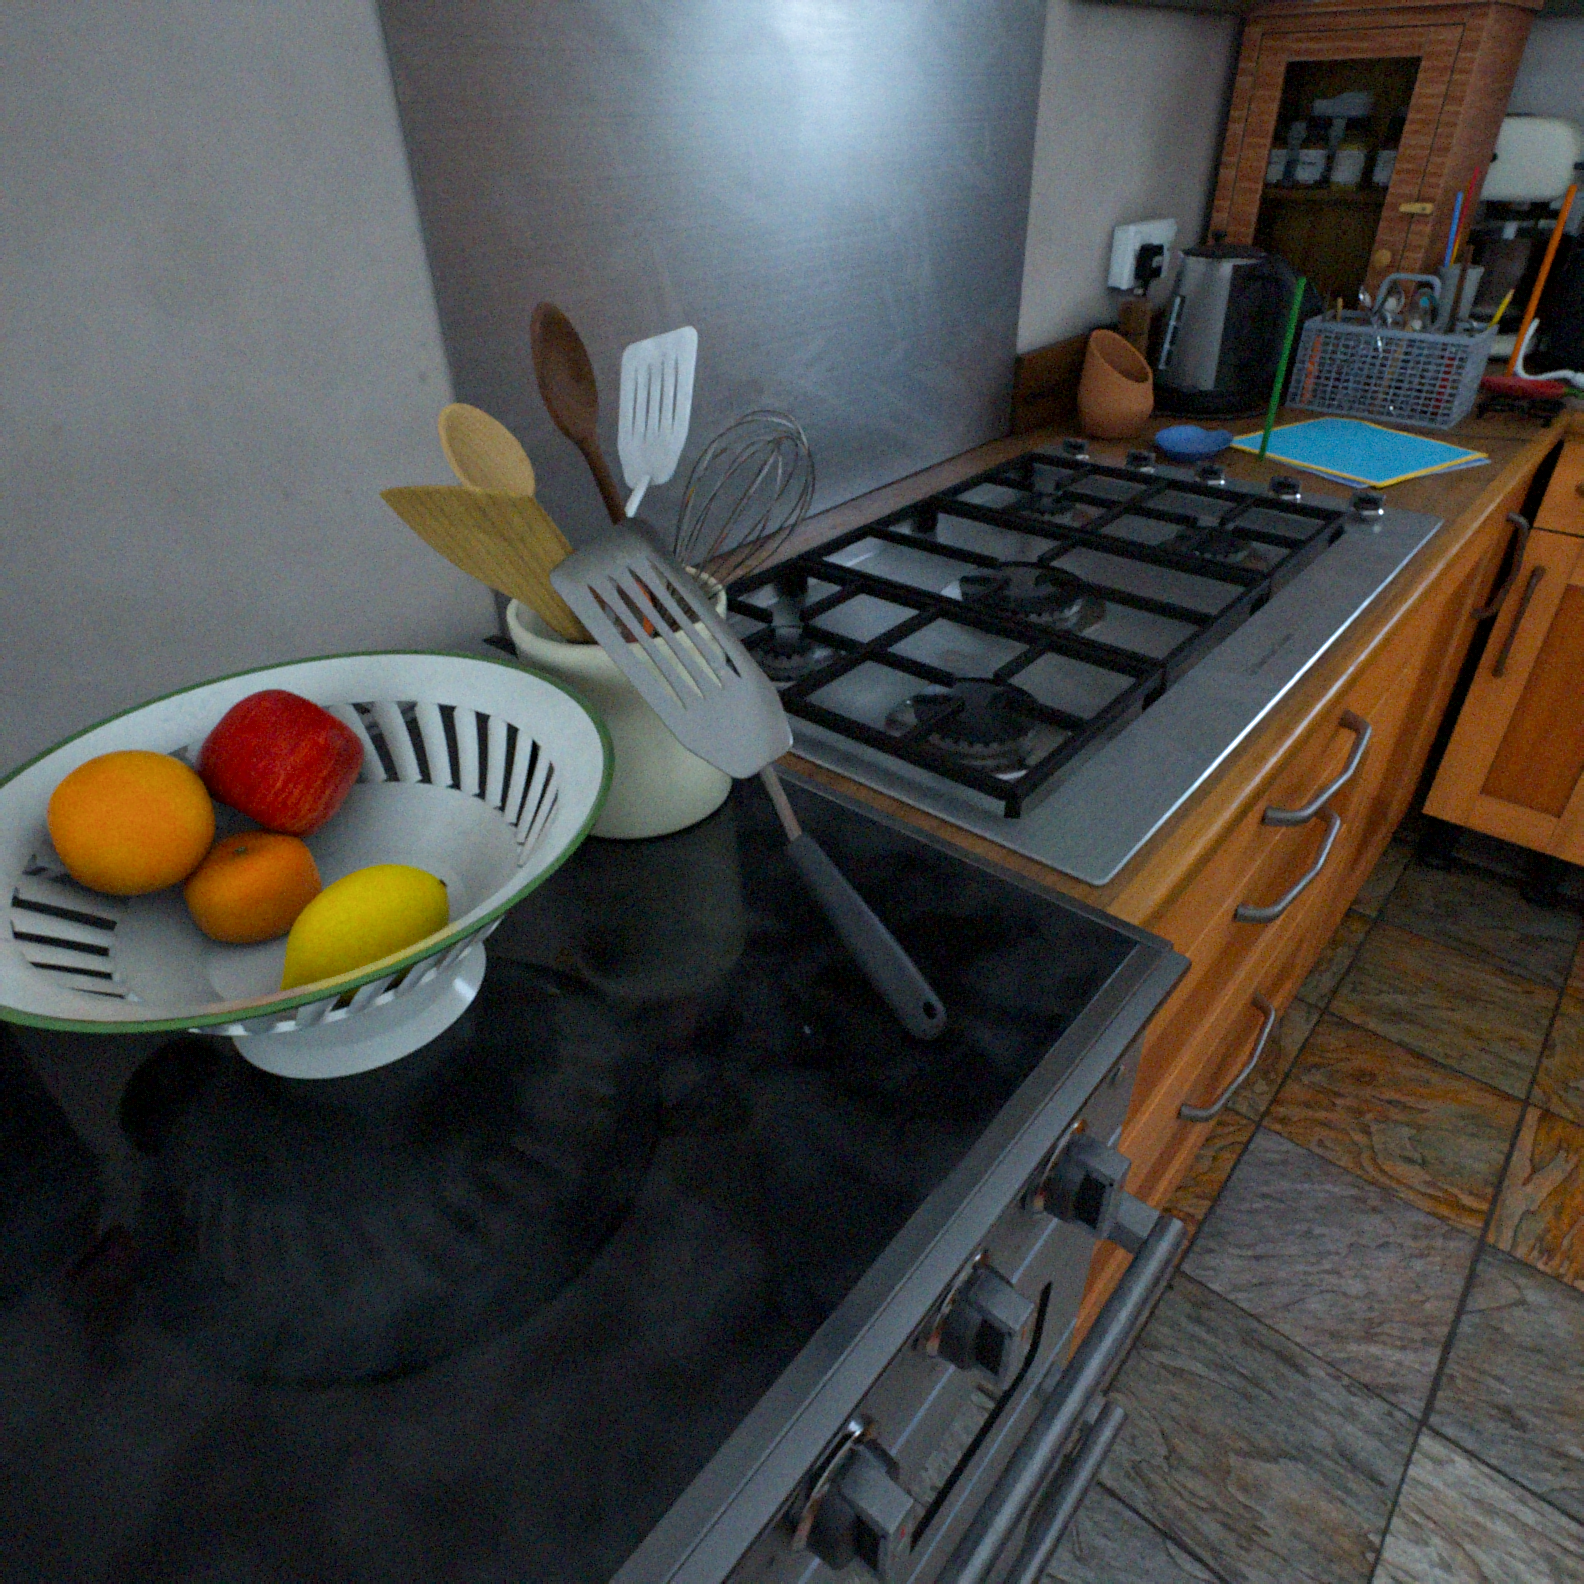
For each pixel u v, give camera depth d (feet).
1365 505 3.844
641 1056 1.694
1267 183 5.665
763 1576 1.363
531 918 1.986
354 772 1.831
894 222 3.832
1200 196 5.728
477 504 1.581
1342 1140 5.109
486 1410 1.238
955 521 4.161
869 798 2.422
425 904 1.592
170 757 1.647
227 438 2.359
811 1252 1.401
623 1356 1.289
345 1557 1.115
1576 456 5.261
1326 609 3.225
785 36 3.153
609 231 2.919
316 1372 1.279
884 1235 1.420
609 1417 1.229
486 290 2.699
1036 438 4.934
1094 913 1.966
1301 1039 5.655
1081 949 1.888
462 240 2.604
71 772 1.581
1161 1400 4.108
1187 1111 3.667
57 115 1.940
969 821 2.316
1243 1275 4.536
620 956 1.893
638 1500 1.156
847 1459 1.326
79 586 2.236
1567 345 5.740
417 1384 1.265
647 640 1.653
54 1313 1.348
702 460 3.505
